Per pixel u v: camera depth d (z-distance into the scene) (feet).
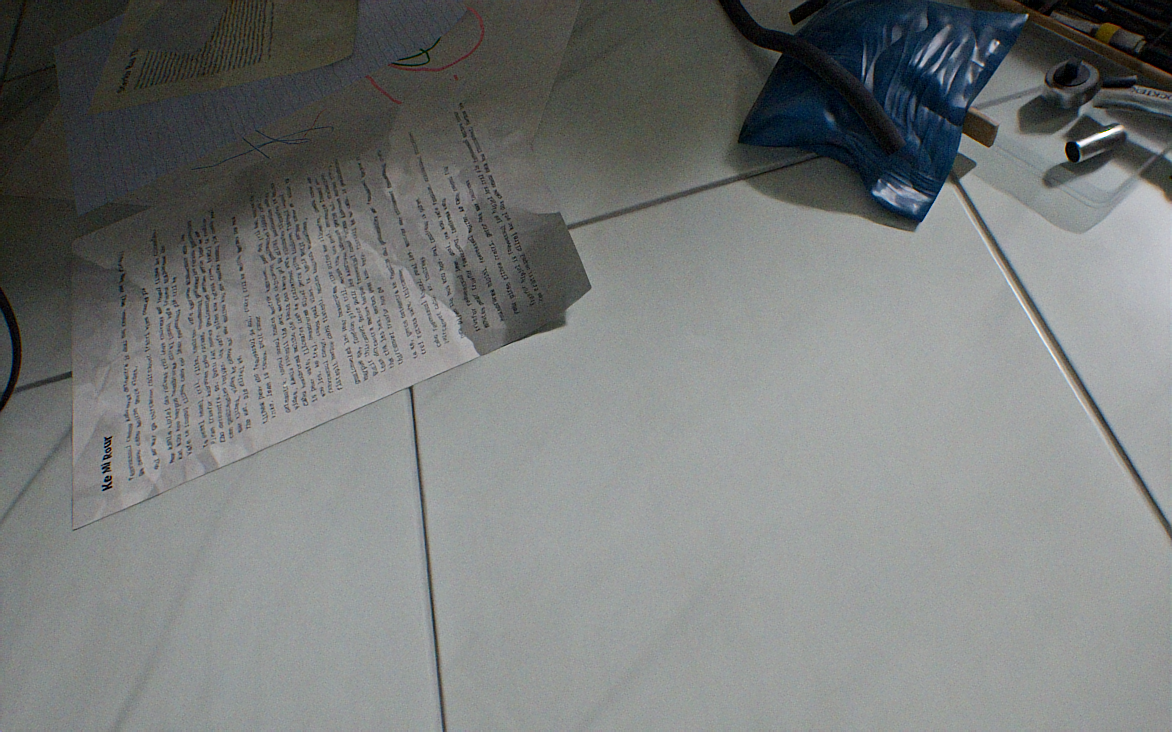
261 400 1.409
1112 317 1.200
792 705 1.022
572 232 1.471
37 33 2.147
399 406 1.353
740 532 1.143
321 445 1.343
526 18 1.797
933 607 1.049
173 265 1.615
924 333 1.243
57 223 1.748
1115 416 1.127
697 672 1.062
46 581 1.311
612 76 1.657
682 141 1.533
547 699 1.080
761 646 1.063
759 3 1.685
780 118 1.412
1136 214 1.278
